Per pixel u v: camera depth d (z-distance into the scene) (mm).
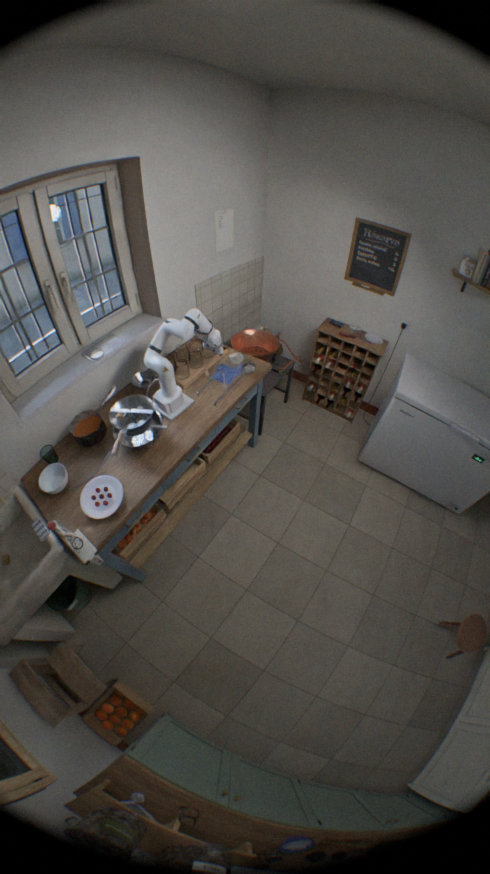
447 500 1804
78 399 1305
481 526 1735
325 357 2194
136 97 531
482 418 1415
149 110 633
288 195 1600
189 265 1506
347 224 1540
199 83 634
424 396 1529
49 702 670
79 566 1149
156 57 362
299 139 1195
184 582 1621
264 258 2135
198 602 1537
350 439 2380
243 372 1631
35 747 357
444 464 1638
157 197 1040
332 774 650
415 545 1719
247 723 1000
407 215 1238
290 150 1297
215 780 483
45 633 1039
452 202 970
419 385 1598
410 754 617
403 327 1809
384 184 1167
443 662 1087
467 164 696
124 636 1350
